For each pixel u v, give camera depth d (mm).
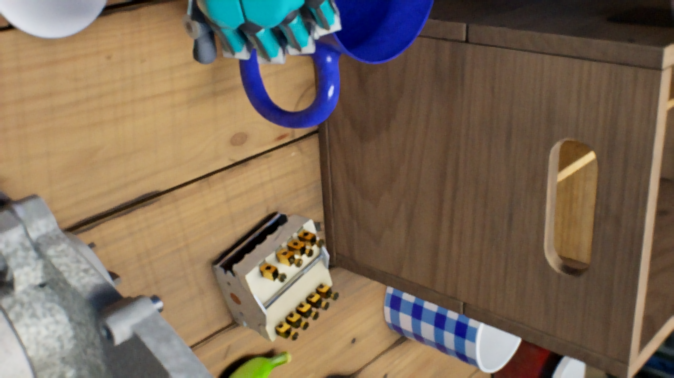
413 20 439
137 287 479
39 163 412
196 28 326
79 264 355
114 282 379
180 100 472
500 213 482
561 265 472
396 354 719
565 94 426
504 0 517
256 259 506
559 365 825
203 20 325
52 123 413
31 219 359
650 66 389
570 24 440
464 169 490
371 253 573
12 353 318
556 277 469
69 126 421
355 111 538
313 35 336
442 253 526
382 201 548
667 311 505
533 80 437
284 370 604
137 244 472
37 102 404
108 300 346
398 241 550
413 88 497
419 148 509
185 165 486
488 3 510
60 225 430
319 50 419
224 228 523
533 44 429
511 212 476
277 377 599
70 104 418
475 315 524
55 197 424
